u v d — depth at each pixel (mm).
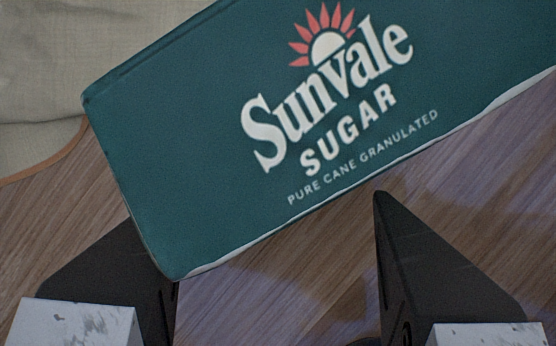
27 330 87
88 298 105
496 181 259
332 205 269
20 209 287
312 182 93
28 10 268
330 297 273
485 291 112
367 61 90
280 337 277
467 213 262
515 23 86
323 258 271
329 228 270
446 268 120
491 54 88
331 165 92
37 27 254
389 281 128
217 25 92
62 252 286
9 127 283
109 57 264
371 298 270
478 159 259
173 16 267
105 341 87
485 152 258
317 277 272
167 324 123
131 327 90
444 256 124
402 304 116
